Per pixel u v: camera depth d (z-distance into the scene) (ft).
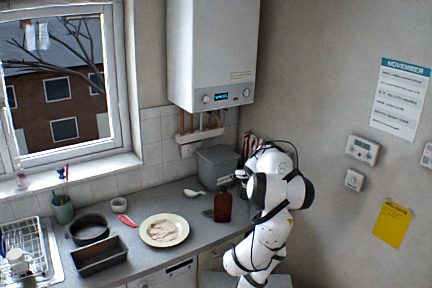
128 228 4.587
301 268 5.561
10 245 3.826
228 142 6.504
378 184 3.834
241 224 4.797
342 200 4.442
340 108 4.170
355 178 4.074
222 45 4.423
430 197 3.169
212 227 4.711
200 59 4.297
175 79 4.817
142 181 5.581
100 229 4.501
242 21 4.465
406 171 3.429
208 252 4.628
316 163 4.784
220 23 4.259
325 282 5.034
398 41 3.179
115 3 4.641
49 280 3.416
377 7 3.295
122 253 3.777
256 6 4.507
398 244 3.647
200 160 5.676
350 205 4.320
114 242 4.096
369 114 3.773
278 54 5.015
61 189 4.676
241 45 4.624
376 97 3.624
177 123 5.571
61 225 4.503
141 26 4.526
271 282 4.271
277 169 2.999
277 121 5.399
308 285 5.457
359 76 3.784
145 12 4.473
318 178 4.805
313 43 4.327
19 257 3.289
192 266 4.555
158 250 4.173
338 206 4.531
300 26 4.460
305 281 5.517
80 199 4.949
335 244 4.704
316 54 4.329
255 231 2.976
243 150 6.146
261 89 5.593
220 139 6.338
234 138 6.565
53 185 4.531
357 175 4.036
